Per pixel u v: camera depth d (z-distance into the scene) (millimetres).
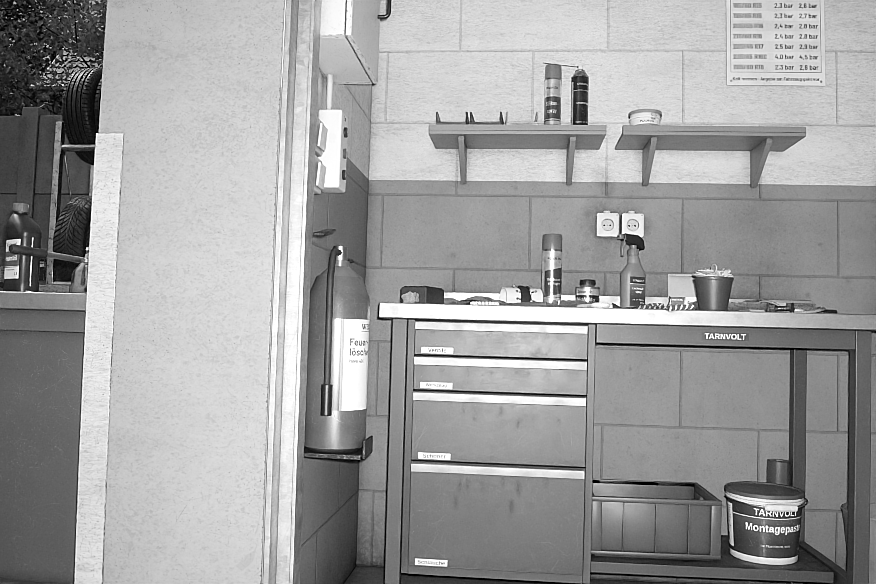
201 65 1664
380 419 2588
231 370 1618
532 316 1992
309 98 1641
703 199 2524
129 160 1668
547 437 2014
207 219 1642
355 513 2537
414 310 2024
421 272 2603
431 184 2617
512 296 2388
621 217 2508
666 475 2484
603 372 2524
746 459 2462
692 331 1993
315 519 2016
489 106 2613
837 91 2500
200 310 1632
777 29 2527
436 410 2048
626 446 2503
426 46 2647
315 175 1750
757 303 2061
